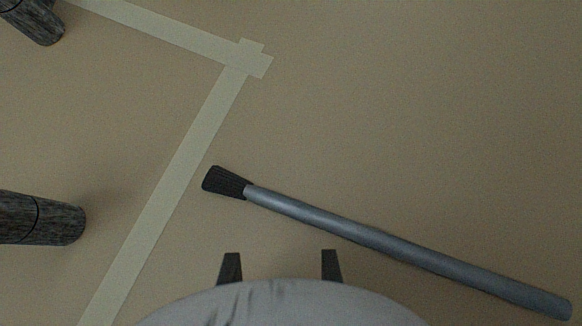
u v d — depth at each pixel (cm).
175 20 17.7
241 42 16.8
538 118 14.0
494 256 12.6
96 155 15.7
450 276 11.9
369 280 12.8
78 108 16.6
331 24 16.6
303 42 16.4
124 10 18.3
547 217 12.8
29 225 11.9
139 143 15.7
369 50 15.9
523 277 12.2
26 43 18.3
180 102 16.1
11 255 14.6
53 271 14.2
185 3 18.0
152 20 17.8
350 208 13.7
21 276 14.3
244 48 16.6
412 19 16.2
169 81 16.5
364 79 15.4
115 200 14.9
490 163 13.6
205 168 14.9
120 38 17.7
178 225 14.2
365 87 15.3
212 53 16.8
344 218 12.9
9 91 17.4
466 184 13.5
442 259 12.0
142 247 14.1
